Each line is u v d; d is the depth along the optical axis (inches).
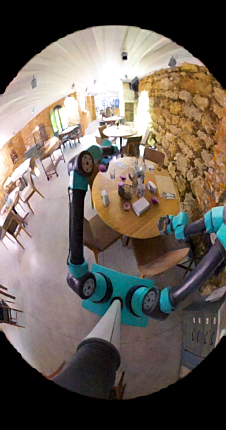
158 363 16.48
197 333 12.69
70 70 37.11
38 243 63.36
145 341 28.84
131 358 23.11
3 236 46.43
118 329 4.27
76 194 15.16
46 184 106.58
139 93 101.70
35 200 92.76
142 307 13.77
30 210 84.79
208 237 26.19
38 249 60.53
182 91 28.85
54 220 74.91
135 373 14.93
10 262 49.33
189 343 13.76
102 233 46.98
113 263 55.88
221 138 14.67
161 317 10.90
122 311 18.55
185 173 56.37
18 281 42.15
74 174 14.56
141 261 38.72
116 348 2.12
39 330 26.00
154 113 82.48
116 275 23.65
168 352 19.73
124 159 58.85
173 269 49.26
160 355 20.22
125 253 58.62
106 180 48.43
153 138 103.90
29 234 67.96
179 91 32.40
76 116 157.79
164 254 37.76
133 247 42.03
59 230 69.52
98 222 50.29
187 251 23.73
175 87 32.52
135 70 59.55
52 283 48.03
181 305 35.82
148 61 31.15
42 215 79.03
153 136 102.14
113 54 26.54
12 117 35.68
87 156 15.33
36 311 34.05
